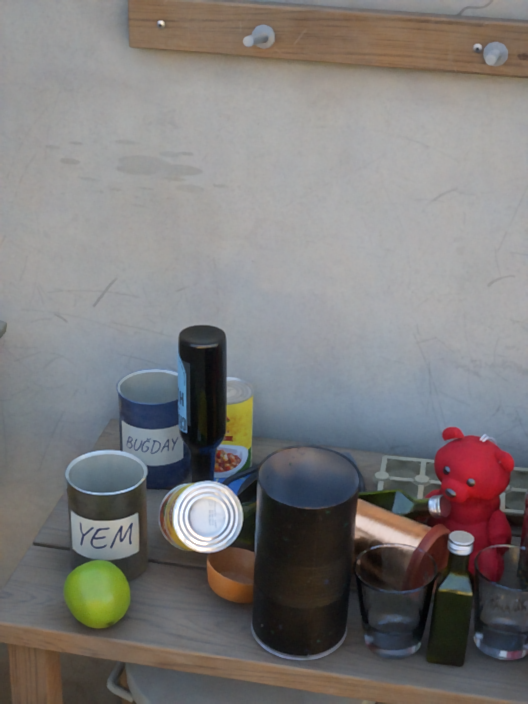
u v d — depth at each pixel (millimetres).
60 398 1983
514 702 1471
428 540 1562
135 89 1764
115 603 1537
